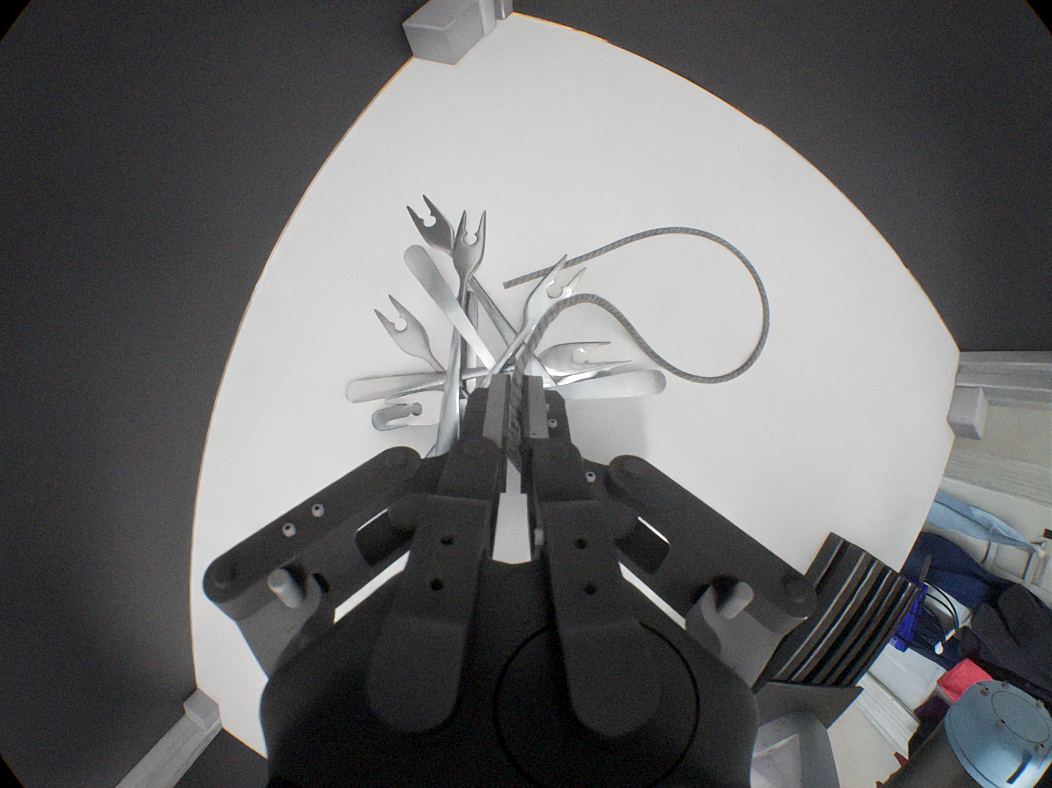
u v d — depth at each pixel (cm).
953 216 10.1
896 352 18.2
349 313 18.3
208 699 20.8
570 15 15.4
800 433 18.6
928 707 30.6
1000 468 47.4
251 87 9.2
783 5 7.5
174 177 8.6
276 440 18.8
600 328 18.3
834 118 12.3
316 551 5.9
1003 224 6.5
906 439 18.6
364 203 17.9
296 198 17.3
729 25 10.9
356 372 18.5
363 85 15.5
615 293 18.2
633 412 18.6
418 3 13.1
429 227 17.8
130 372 10.7
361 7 10.4
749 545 6.3
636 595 5.6
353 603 19.6
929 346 18.1
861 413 18.5
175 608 17.7
